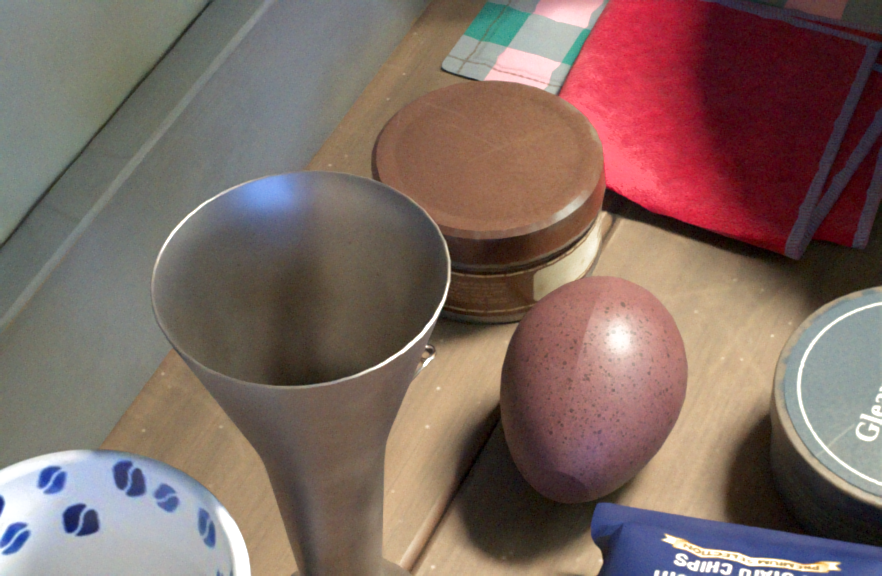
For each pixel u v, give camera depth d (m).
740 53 0.768
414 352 0.475
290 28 0.696
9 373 0.587
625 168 0.723
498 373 0.672
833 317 0.631
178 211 0.658
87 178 0.617
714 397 0.660
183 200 0.659
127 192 0.622
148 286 0.654
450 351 0.680
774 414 0.610
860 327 0.628
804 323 0.631
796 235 0.698
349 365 0.538
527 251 0.663
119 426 0.664
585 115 0.741
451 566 0.618
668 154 0.731
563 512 0.631
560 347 0.604
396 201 0.505
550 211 0.661
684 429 0.651
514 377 0.612
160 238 0.652
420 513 0.633
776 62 0.763
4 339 0.578
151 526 0.500
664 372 0.607
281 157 0.721
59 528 0.503
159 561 0.514
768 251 0.706
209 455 0.653
